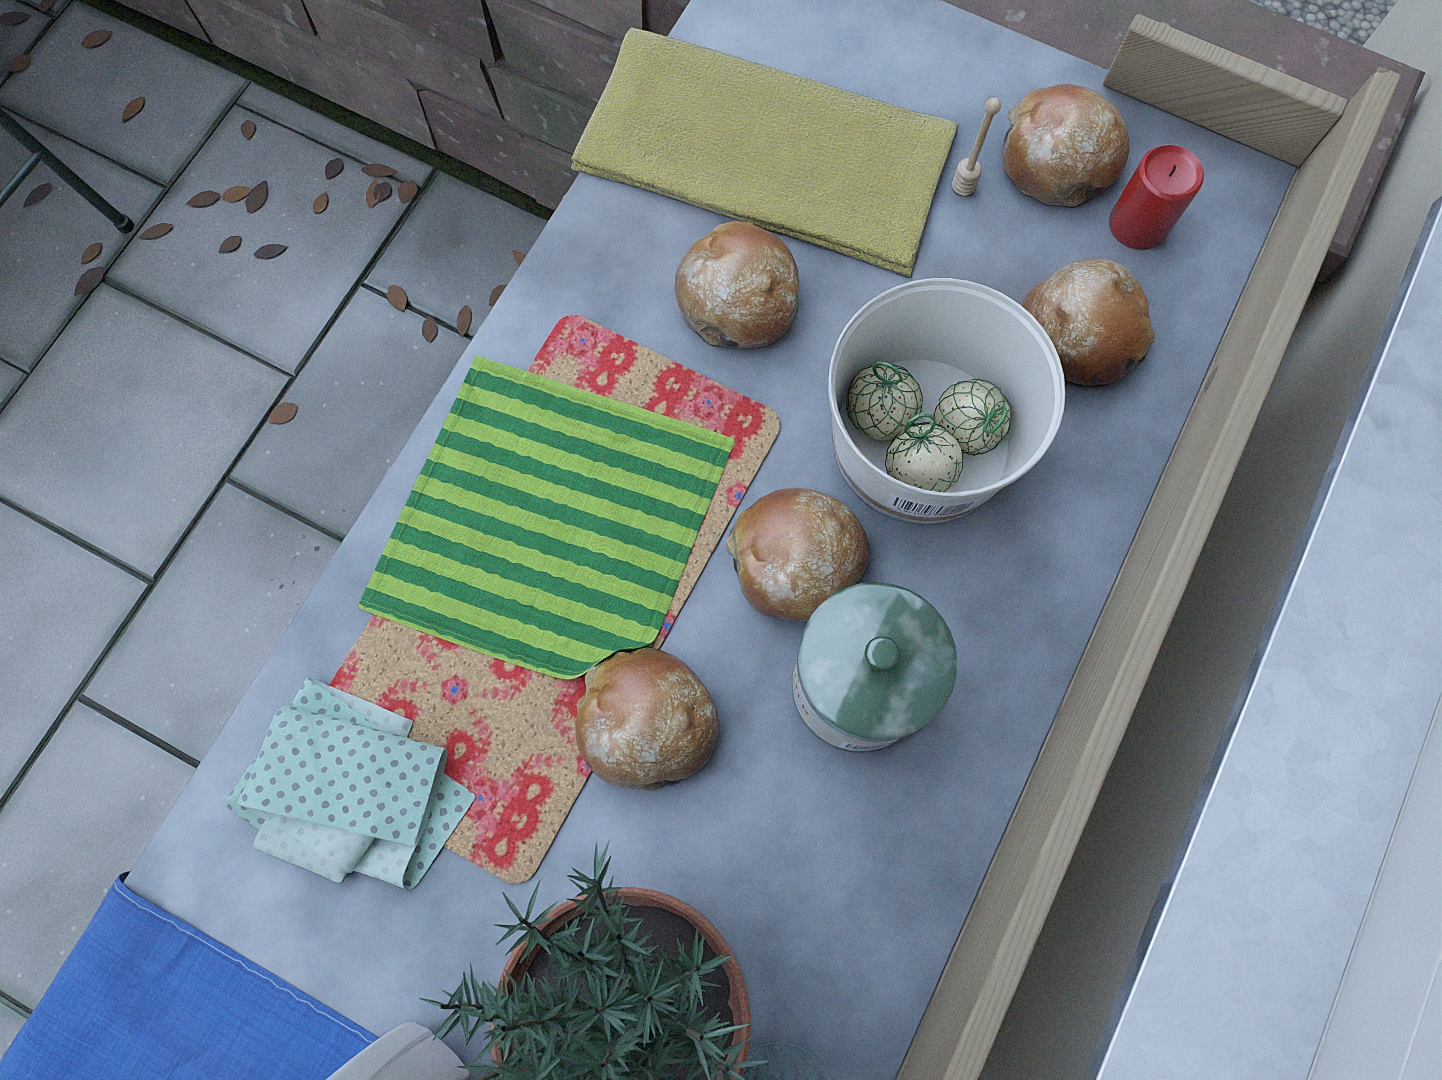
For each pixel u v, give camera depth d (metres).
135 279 1.861
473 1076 0.735
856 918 0.761
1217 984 0.646
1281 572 0.860
